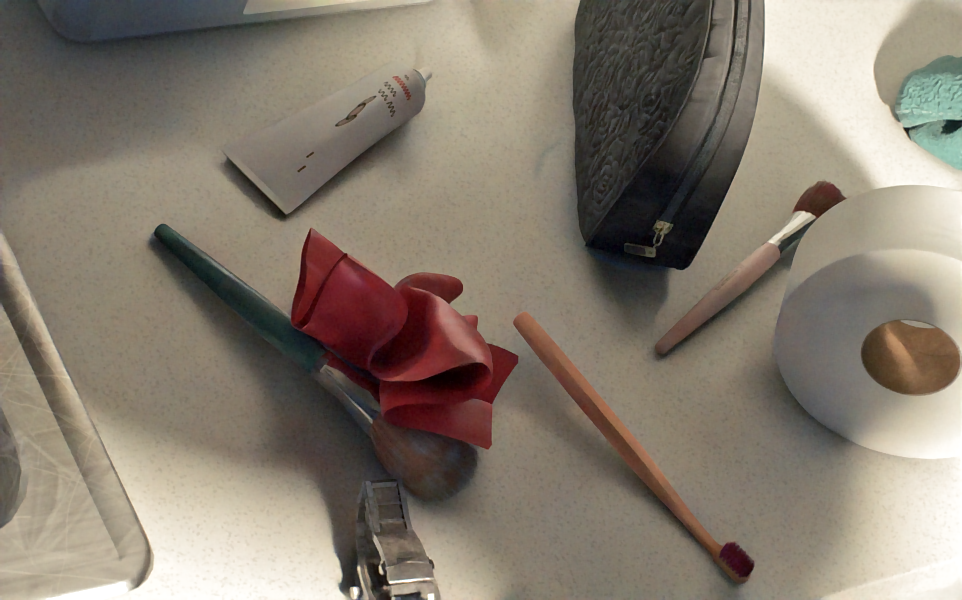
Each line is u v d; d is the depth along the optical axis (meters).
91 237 1.197
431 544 1.151
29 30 1.275
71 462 1.101
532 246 1.310
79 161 1.227
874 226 1.231
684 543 1.210
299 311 1.174
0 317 1.140
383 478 1.166
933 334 1.303
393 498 1.127
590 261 1.319
